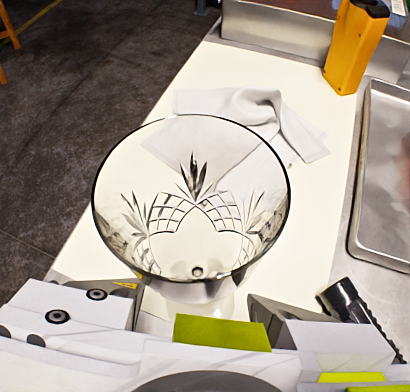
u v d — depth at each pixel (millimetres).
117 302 116
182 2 2428
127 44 2087
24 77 1939
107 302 114
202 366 80
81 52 2059
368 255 295
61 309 104
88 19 2330
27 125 1685
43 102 1785
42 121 1696
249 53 493
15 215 1372
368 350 109
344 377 105
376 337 118
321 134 393
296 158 375
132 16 2316
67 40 2164
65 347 90
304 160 371
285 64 478
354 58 381
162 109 423
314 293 290
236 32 502
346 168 368
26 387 81
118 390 81
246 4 455
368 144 387
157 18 2281
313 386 88
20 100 1809
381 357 108
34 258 1260
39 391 82
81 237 324
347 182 361
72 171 1501
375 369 109
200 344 86
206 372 79
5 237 1311
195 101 426
